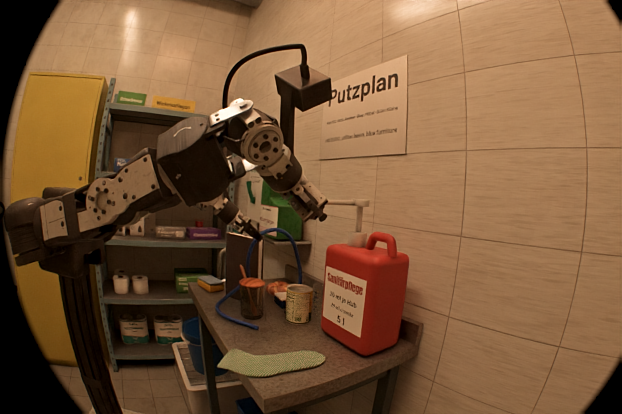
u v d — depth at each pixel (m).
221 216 0.751
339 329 0.686
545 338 0.436
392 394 0.699
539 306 0.465
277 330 0.736
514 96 0.544
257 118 0.322
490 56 0.588
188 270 1.877
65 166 1.129
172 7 1.762
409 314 0.744
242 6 2.128
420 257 0.737
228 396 1.141
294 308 0.790
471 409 0.532
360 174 0.947
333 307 0.711
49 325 0.991
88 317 0.425
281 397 0.451
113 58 1.542
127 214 0.317
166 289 1.706
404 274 0.672
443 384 0.617
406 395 0.704
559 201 0.458
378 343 0.634
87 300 0.435
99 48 1.453
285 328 0.755
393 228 0.821
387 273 0.635
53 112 1.044
